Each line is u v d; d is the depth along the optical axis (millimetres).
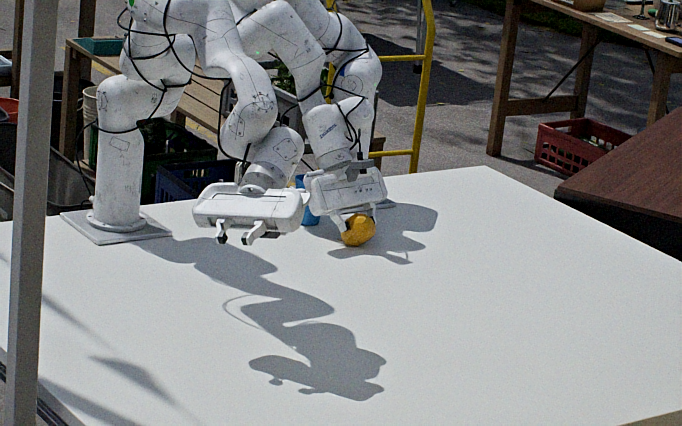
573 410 3043
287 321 3281
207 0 3226
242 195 3076
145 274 3424
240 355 3111
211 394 2947
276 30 3713
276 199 3043
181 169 5920
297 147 3146
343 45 3863
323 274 3530
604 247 3872
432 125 7821
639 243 3923
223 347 3136
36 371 2067
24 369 2056
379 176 3752
